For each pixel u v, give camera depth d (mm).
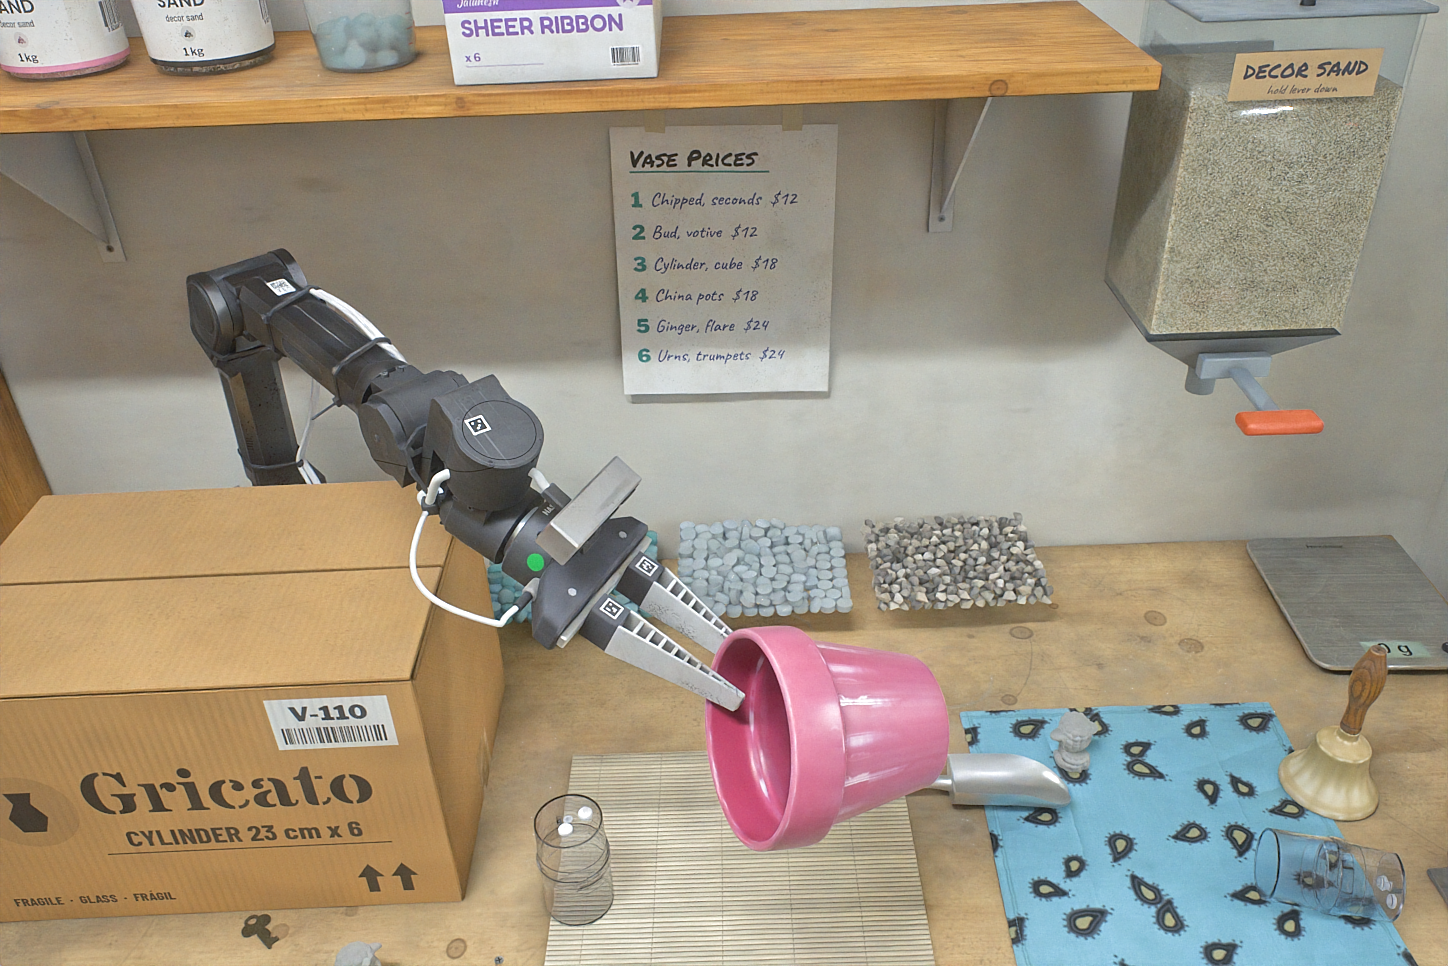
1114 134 1124
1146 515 1363
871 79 858
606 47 859
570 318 1223
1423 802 1041
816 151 1129
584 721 1162
